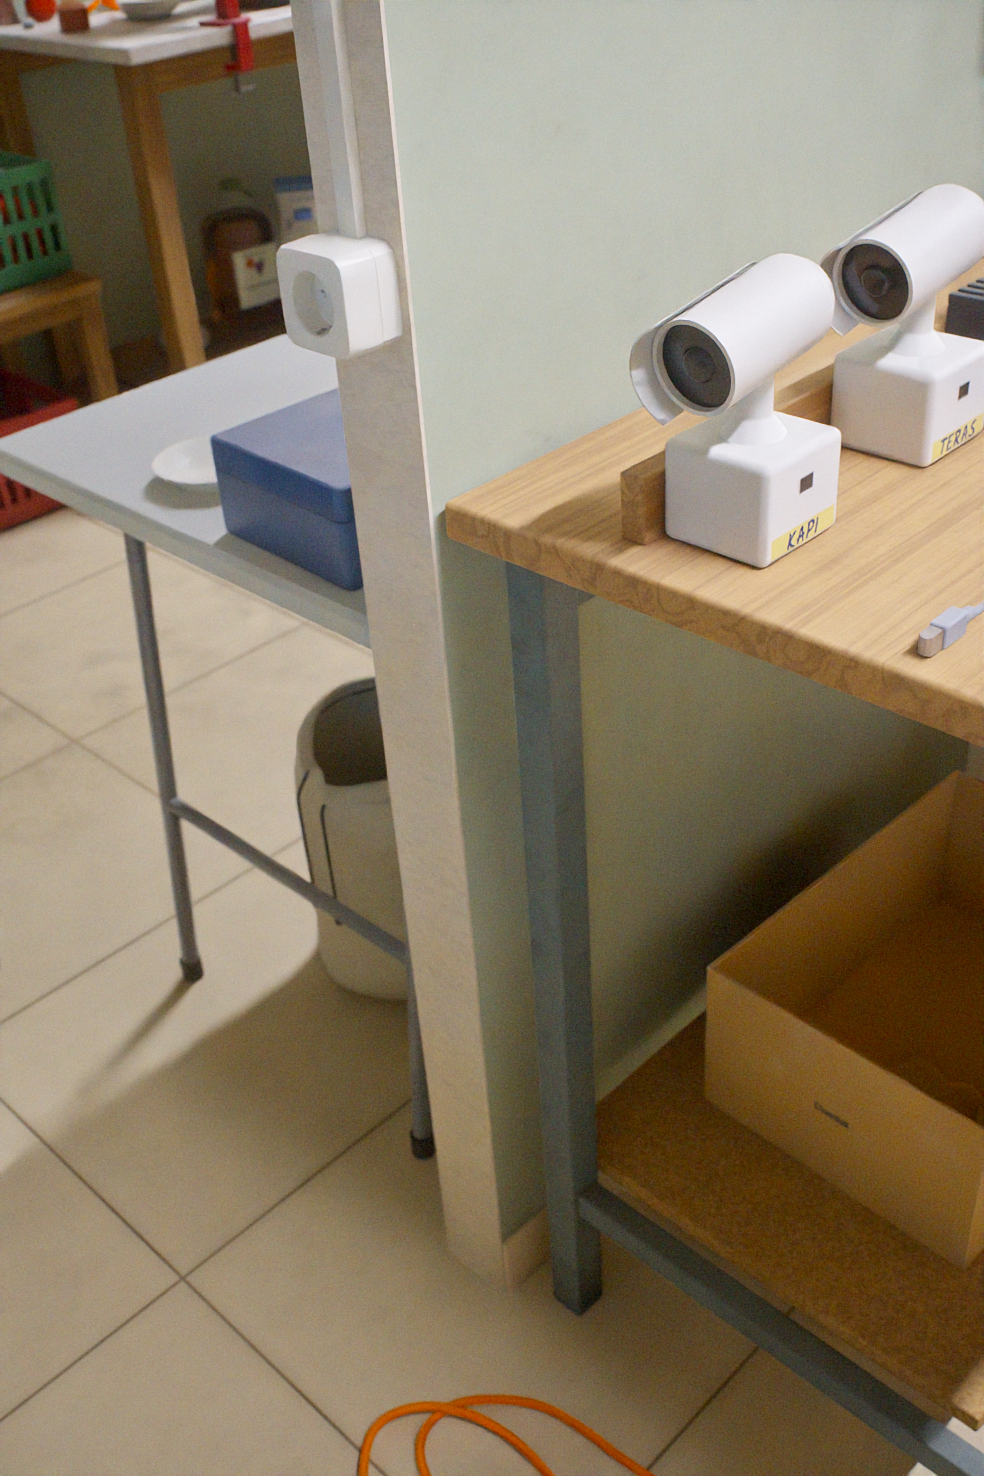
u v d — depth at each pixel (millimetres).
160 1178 1624
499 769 1152
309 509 1177
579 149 970
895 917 1550
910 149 1252
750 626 841
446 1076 1347
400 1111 1681
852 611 833
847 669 804
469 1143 1375
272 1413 1384
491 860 1188
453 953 1236
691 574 882
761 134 1101
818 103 1137
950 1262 1238
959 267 935
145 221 2842
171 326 2942
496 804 1165
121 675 2529
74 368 3366
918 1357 1169
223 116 3506
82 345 2996
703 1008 1559
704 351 813
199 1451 1357
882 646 800
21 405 3209
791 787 1520
